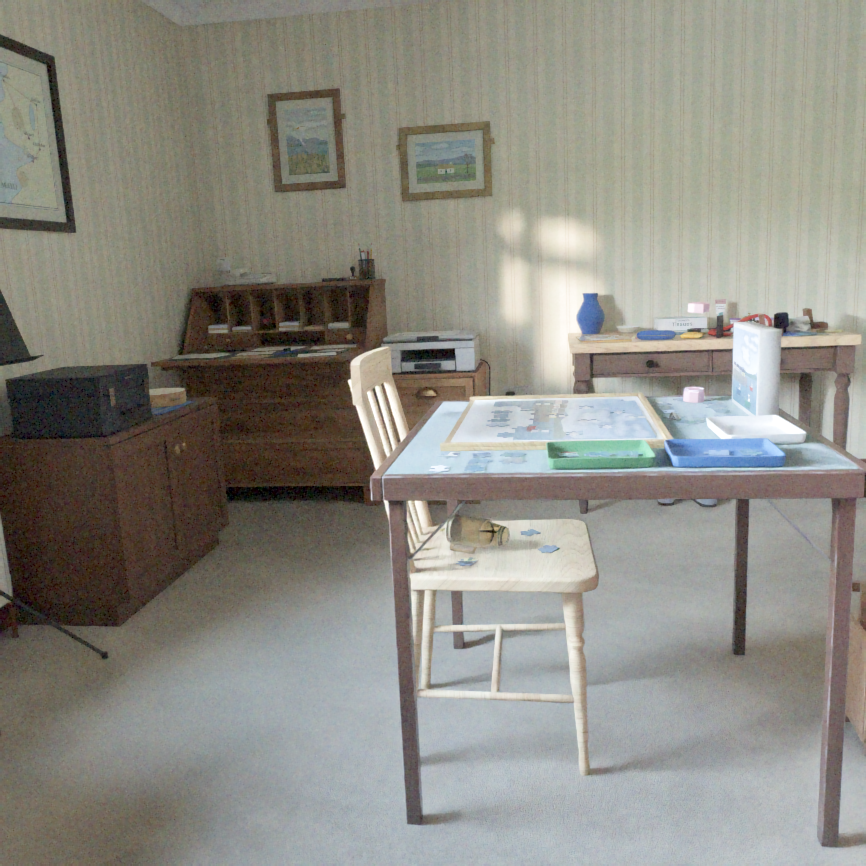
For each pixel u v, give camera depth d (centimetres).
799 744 186.8
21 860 160.8
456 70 393.5
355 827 165.8
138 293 362.4
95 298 328.6
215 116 413.9
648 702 207.5
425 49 393.6
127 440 265.6
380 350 198.6
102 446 256.1
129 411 267.5
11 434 270.9
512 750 189.7
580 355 351.1
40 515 264.0
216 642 253.6
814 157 378.9
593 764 183.0
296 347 393.9
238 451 398.8
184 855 160.1
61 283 306.2
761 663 224.7
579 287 405.1
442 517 370.8
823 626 245.1
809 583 277.5
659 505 373.5
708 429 177.7
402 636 157.9
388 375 203.3
